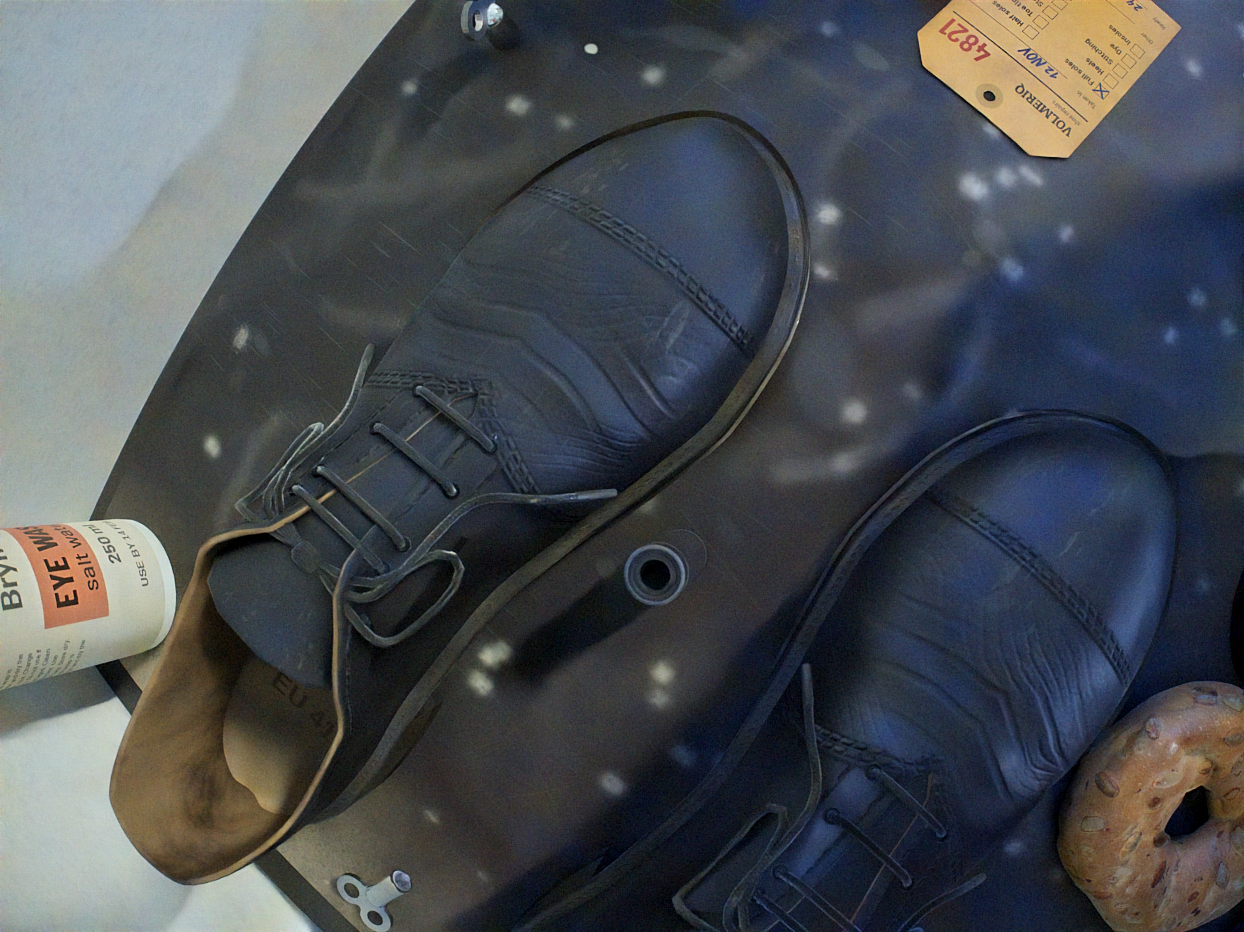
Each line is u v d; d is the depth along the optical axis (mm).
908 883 144
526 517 186
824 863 145
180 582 277
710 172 180
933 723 156
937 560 169
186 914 239
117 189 270
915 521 181
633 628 228
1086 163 190
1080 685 154
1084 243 192
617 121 228
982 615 159
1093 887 168
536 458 180
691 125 185
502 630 239
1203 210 180
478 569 187
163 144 274
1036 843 195
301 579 162
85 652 231
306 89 320
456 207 243
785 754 171
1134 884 161
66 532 238
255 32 271
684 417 193
